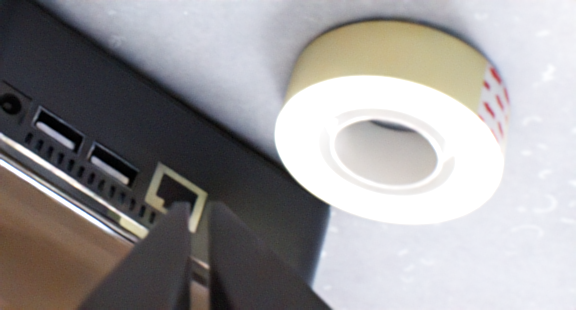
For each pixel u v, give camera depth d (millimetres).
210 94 367
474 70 320
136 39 360
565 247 368
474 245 379
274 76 353
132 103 359
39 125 343
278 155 377
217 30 347
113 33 361
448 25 321
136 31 357
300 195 376
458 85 315
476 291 395
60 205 336
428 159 341
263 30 342
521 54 320
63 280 363
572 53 315
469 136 319
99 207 338
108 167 348
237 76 358
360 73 316
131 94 361
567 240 365
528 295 389
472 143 320
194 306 352
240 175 368
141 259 123
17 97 342
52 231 346
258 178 370
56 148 340
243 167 369
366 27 327
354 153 346
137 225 342
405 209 346
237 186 365
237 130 375
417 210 345
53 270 361
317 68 327
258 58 350
